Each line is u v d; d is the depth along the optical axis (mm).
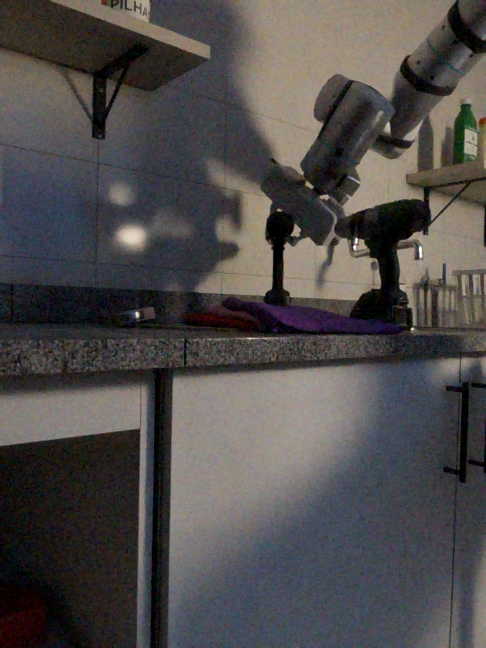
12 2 858
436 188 1879
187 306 1255
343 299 1624
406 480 897
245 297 1361
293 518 736
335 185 1130
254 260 1405
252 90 1385
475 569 1051
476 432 1036
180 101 1253
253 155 1393
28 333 605
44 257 1070
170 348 573
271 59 1422
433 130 1896
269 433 704
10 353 472
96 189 1133
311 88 1517
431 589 955
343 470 797
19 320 1022
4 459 968
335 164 1097
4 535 968
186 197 1271
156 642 631
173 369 611
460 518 1009
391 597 881
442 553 974
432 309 1861
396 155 1211
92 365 519
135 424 606
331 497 783
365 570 837
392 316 967
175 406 614
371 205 1694
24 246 1045
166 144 1234
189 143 1272
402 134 1167
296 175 1196
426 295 1895
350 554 813
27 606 728
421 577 934
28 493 876
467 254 2059
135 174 1188
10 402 522
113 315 852
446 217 1962
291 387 726
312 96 1520
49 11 884
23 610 717
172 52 1019
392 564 880
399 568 893
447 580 987
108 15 913
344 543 804
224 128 1334
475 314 1688
